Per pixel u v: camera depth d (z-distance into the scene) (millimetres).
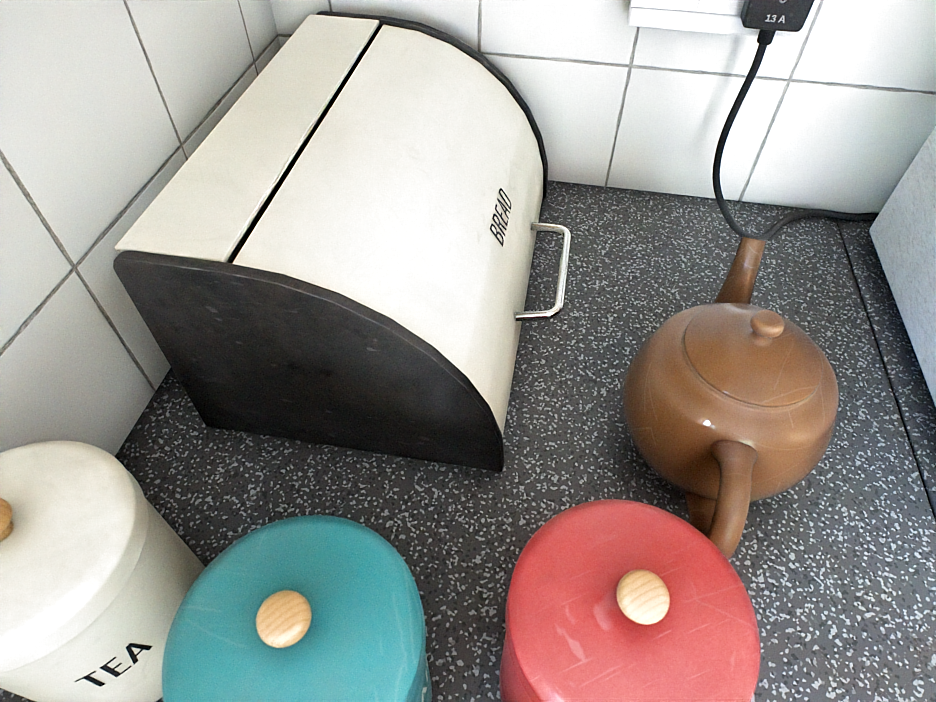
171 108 484
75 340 417
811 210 671
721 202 624
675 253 635
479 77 572
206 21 513
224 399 455
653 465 425
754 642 261
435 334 391
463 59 573
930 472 473
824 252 638
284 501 452
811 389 374
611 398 515
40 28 356
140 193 461
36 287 379
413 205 434
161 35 460
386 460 475
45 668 283
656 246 641
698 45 576
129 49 429
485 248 473
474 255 457
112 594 286
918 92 574
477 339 428
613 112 639
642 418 414
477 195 489
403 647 256
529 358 542
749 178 669
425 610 403
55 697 313
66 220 395
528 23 587
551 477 467
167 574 333
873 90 580
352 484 461
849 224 668
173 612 342
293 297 354
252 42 590
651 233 655
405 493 457
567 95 634
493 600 408
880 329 569
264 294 356
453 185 472
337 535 287
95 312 432
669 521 294
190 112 508
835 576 420
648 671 249
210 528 438
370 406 428
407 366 385
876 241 618
